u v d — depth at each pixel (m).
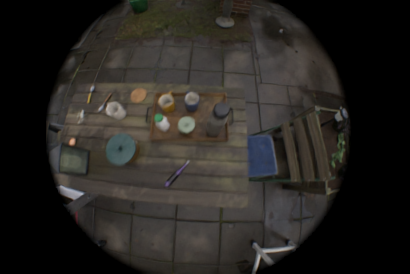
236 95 0.842
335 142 0.960
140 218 1.268
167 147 0.741
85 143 0.740
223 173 0.705
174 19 2.120
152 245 1.190
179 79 1.749
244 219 1.279
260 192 1.356
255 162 0.946
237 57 1.877
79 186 0.667
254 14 2.238
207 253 1.181
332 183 0.864
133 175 0.695
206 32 2.008
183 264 1.146
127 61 1.842
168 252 1.177
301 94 1.721
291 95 1.707
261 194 1.350
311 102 1.685
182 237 1.225
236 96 0.840
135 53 1.888
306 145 0.776
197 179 0.694
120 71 1.788
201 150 0.738
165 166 0.711
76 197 1.041
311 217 1.266
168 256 1.165
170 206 1.310
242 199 0.667
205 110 0.801
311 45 2.052
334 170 0.893
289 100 1.689
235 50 1.918
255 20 2.174
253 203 1.324
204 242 1.213
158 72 1.780
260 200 1.333
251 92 1.706
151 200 0.660
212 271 1.121
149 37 1.989
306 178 0.751
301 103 1.675
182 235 1.231
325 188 0.824
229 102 0.827
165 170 0.705
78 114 0.794
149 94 0.837
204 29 2.054
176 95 0.825
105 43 1.973
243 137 0.763
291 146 0.862
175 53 1.884
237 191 0.679
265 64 1.852
